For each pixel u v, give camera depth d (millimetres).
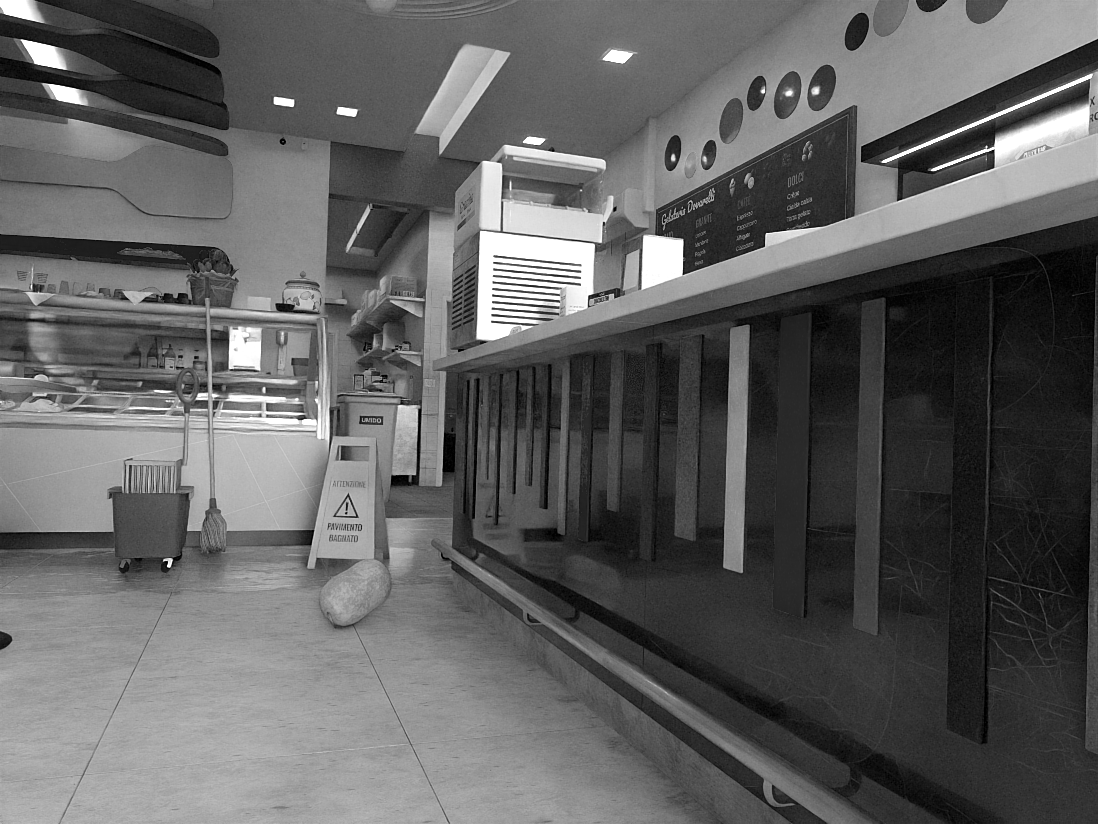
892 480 1056
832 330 1177
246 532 4380
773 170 5155
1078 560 815
